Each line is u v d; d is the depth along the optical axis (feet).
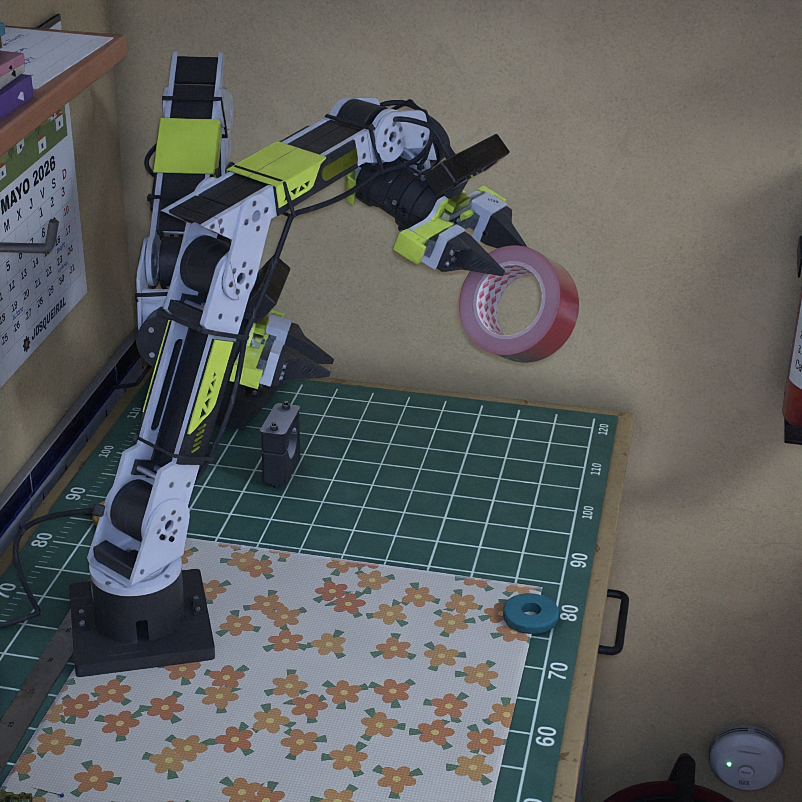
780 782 7.614
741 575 7.070
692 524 6.990
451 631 5.316
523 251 5.289
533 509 5.997
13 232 5.662
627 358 6.649
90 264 6.483
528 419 6.606
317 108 6.382
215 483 6.125
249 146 6.530
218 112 5.843
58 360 6.264
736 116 6.034
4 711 4.928
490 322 5.412
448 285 6.656
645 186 6.252
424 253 5.263
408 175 5.449
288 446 6.051
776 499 6.837
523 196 6.383
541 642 5.277
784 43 5.859
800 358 6.132
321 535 5.819
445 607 5.434
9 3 5.459
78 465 6.246
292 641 5.254
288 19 6.220
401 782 4.670
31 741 4.802
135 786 4.637
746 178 6.148
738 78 5.960
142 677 5.077
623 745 7.707
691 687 7.442
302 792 4.626
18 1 5.528
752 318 6.437
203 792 4.620
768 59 5.901
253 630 5.303
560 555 5.729
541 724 4.914
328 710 4.950
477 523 5.906
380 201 5.484
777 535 6.926
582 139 6.210
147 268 5.552
